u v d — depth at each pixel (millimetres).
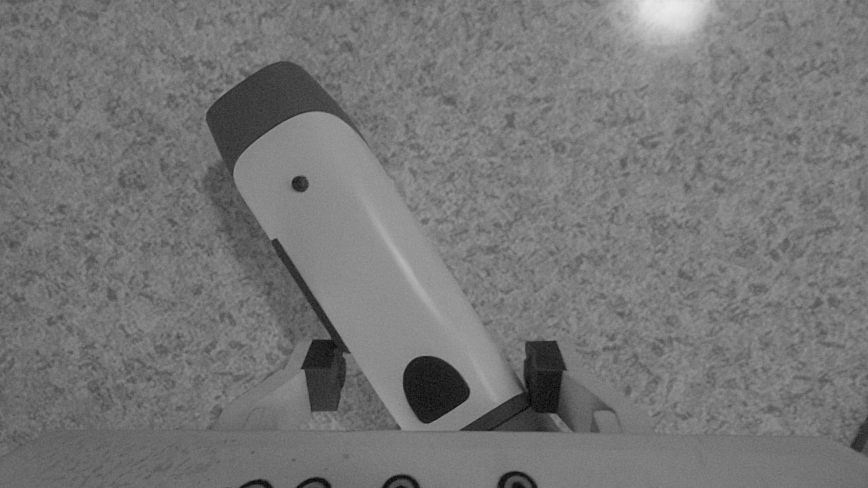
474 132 180
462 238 184
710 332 184
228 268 187
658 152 179
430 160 182
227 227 186
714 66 176
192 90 182
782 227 180
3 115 184
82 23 181
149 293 189
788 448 103
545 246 183
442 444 105
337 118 143
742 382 186
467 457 101
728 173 179
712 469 98
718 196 180
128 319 190
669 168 180
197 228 186
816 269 181
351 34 179
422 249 142
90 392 193
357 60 179
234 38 180
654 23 176
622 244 182
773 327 184
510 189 182
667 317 184
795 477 96
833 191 179
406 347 135
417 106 180
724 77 177
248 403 127
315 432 109
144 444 106
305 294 148
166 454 103
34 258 189
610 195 181
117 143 184
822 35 175
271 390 132
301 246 138
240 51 180
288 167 137
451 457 101
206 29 180
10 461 103
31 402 193
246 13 179
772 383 185
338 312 138
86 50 182
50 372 192
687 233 181
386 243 136
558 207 182
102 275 188
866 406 185
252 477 98
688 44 176
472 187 182
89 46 181
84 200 186
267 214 140
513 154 181
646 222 181
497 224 183
